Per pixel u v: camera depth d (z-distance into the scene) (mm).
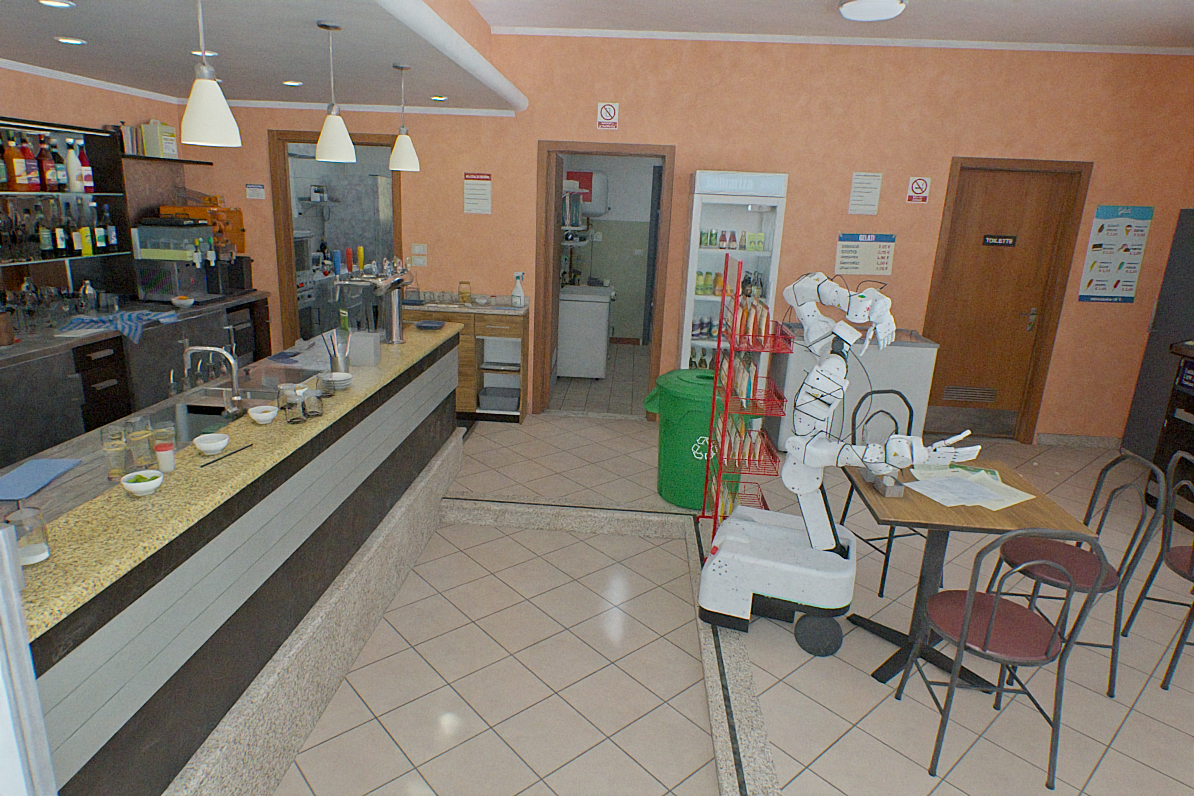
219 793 1932
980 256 5367
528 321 5573
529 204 5392
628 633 3163
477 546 3884
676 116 5157
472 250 5513
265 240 5605
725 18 4563
